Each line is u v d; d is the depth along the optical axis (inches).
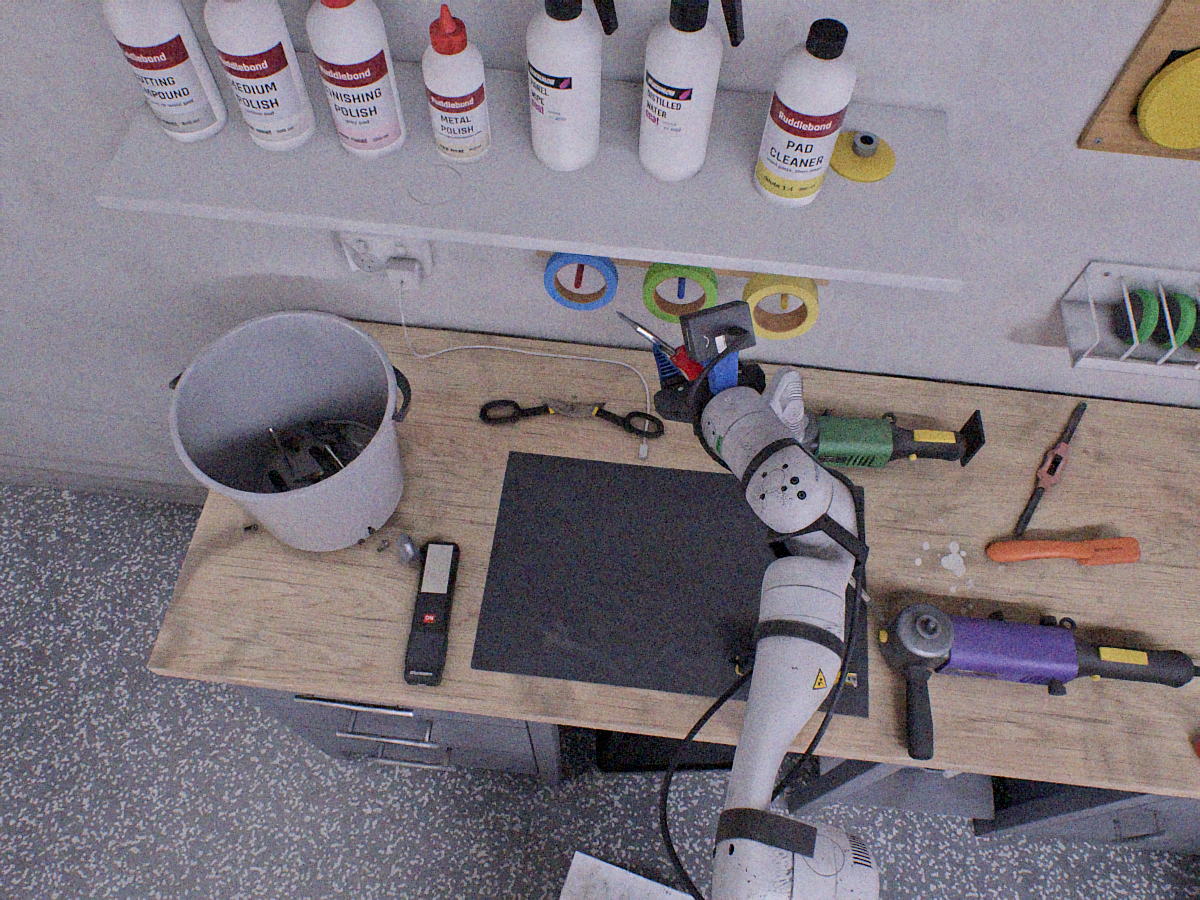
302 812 76.14
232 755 78.26
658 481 52.31
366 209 35.95
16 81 43.92
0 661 81.79
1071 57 36.41
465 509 51.25
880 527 51.19
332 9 31.96
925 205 36.64
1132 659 44.80
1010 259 47.02
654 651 47.42
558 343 56.94
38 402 74.66
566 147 35.87
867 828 76.37
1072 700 46.61
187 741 78.75
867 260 35.16
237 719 79.75
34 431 79.82
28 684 80.84
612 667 46.97
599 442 53.52
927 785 73.66
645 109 34.62
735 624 48.22
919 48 36.87
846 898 23.61
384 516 49.69
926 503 51.98
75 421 77.05
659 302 49.45
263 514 44.01
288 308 58.51
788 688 26.81
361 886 73.49
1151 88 35.85
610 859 74.85
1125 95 37.12
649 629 48.00
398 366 55.87
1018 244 46.00
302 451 52.64
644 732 46.24
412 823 75.90
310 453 52.07
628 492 51.93
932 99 38.96
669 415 38.29
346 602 48.45
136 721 79.48
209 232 52.57
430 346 56.64
